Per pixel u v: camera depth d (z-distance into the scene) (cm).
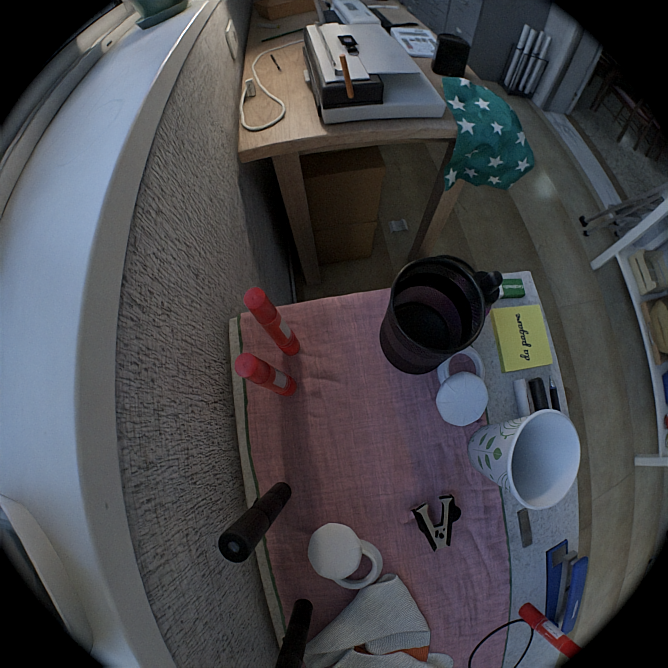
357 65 40.4
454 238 122.9
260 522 17.7
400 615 22.8
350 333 32.6
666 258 86.7
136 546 12.1
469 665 20.2
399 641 22.7
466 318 26.0
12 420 9.5
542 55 114.8
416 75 46.5
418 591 24.7
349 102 42.8
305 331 32.8
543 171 134.5
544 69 124.5
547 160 137.3
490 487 27.4
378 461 28.9
